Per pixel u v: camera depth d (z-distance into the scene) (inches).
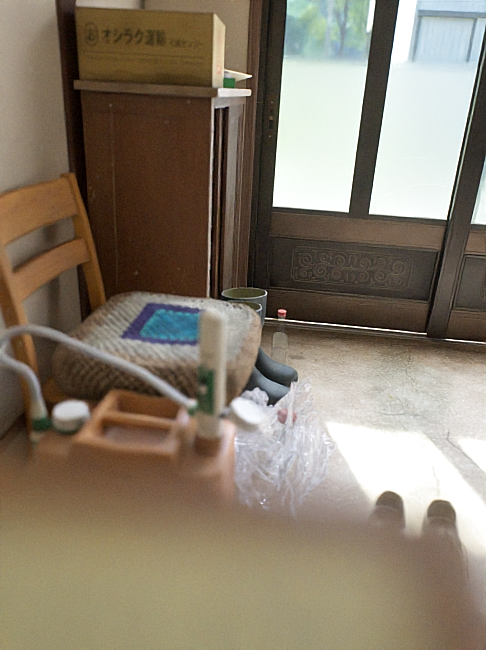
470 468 60.73
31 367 44.25
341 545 4.51
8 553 3.83
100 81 55.85
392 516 4.85
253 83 78.02
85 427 37.06
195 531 4.57
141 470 5.25
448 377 80.34
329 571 3.82
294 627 3.41
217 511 4.79
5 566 3.72
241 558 3.89
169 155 56.21
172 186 57.47
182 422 38.21
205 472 35.53
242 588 3.66
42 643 3.23
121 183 58.05
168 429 37.84
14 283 42.18
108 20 51.63
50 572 3.70
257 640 3.32
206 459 36.77
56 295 57.34
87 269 55.99
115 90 53.50
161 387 38.72
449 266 86.81
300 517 4.78
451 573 4.30
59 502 4.80
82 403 40.03
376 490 56.54
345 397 73.53
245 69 77.85
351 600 3.61
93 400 44.51
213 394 35.72
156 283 62.21
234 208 81.00
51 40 51.03
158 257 60.90
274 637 3.34
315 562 3.89
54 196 50.54
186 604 3.52
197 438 37.46
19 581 3.62
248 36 75.54
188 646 3.26
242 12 75.01
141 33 51.93
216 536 4.53
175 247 60.17
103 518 4.65
